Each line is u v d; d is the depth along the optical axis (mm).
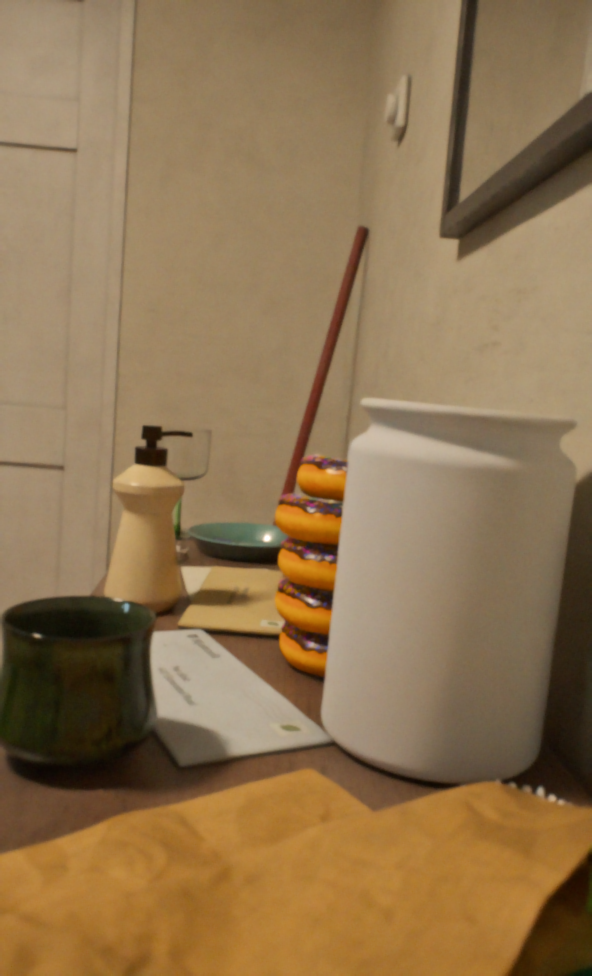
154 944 293
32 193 2023
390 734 478
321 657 629
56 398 2088
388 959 290
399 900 318
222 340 1970
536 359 663
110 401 1975
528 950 295
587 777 518
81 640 438
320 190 1940
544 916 319
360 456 495
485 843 338
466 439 462
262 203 1936
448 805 371
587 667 529
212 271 1949
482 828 351
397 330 1308
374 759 485
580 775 528
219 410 1991
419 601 466
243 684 605
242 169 1924
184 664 638
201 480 2009
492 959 283
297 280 1963
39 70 1989
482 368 815
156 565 773
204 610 779
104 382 1968
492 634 464
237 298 1960
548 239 654
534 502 461
